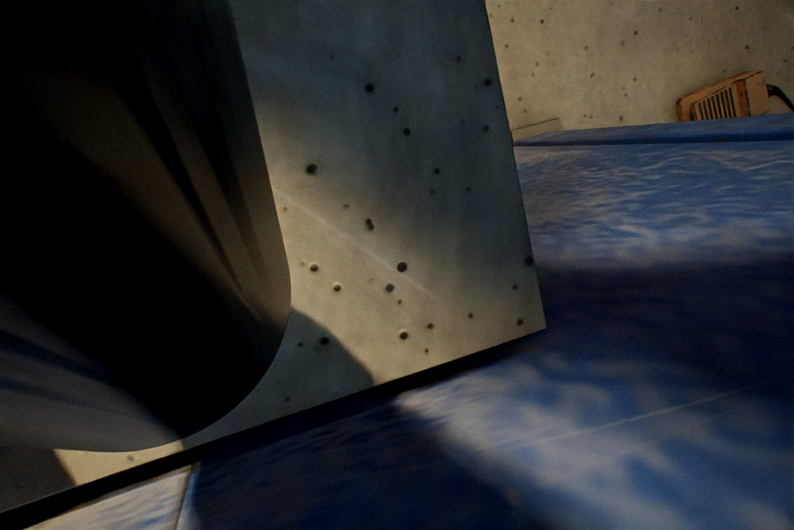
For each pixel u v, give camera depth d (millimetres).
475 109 190
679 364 191
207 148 51
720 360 187
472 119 191
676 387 178
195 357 78
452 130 190
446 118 188
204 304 68
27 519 201
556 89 1086
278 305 110
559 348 224
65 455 186
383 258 195
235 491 185
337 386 202
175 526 180
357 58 178
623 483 144
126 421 82
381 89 182
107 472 190
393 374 206
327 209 187
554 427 174
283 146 179
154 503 190
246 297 83
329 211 187
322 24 173
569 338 231
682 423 160
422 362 207
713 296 234
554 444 166
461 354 210
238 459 204
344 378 202
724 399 166
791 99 1211
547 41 1061
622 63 1105
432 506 153
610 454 155
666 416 165
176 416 95
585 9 1063
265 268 89
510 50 1049
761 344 190
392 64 180
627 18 1086
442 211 196
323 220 187
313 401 201
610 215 402
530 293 211
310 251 188
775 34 1166
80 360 54
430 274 200
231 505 177
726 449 146
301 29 172
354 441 196
